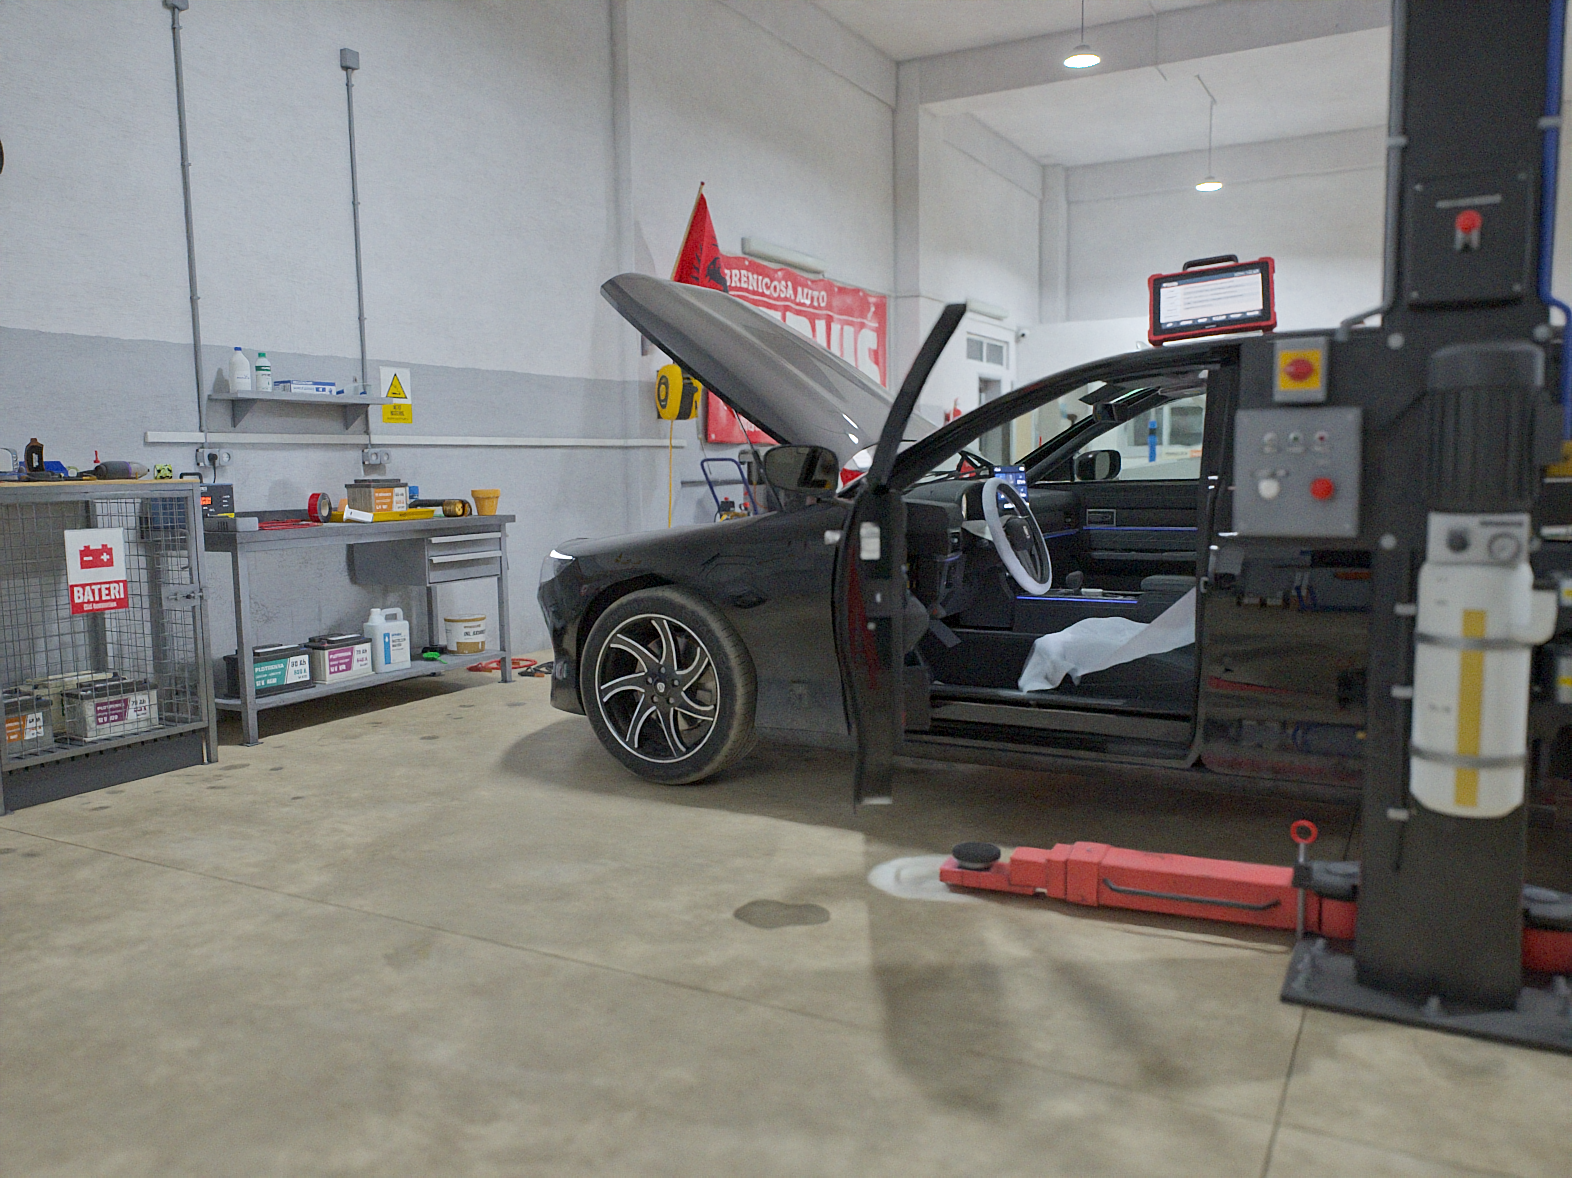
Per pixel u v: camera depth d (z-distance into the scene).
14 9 4.441
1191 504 4.778
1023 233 14.842
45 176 4.560
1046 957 2.631
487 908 2.979
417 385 6.239
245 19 5.282
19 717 3.894
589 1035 2.305
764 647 3.855
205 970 2.635
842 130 10.406
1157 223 15.048
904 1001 2.428
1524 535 2.062
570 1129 1.979
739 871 3.219
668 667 4.067
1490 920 2.302
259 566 5.447
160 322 4.987
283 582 5.563
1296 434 2.284
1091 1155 1.881
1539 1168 1.828
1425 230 2.173
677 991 2.491
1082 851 2.929
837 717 3.770
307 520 5.454
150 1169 1.885
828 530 3.714
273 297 5.460
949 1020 2.343
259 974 2.609
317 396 5.451
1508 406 2.049
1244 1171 1.832
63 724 4.442
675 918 2.893
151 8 4.903
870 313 10.919
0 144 4.373
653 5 7.722
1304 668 3.085
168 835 3.622
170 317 5.025
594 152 7.442
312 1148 1.936
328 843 3.519
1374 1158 1.861
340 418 5.814
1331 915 2.658
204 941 2.798
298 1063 2.214
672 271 7.735
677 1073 2.156
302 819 3.766
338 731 5.029
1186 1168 1.843
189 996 2.505
